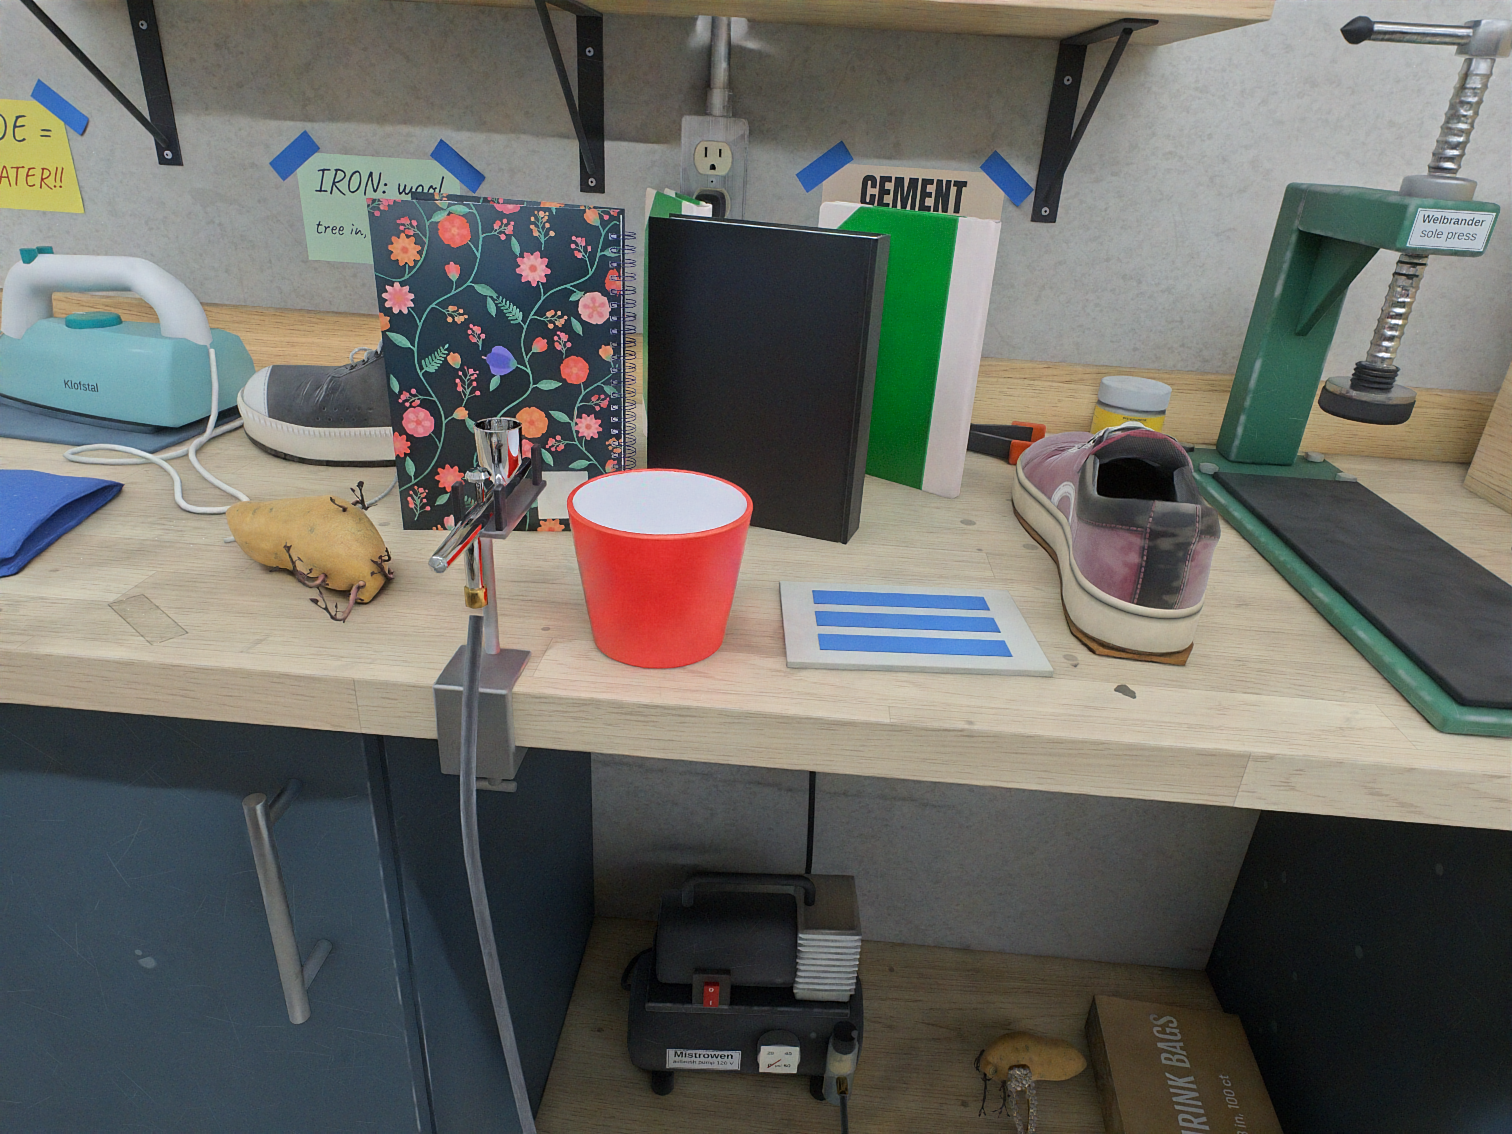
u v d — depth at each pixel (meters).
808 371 0.644
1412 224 0.636
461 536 0.445
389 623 0.546
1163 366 0.950
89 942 0.627
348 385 0.750
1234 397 0.869
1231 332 0.932
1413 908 0.879
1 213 0.959
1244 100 0.848
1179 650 0.552
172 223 0.953
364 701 0.499
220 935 0.616
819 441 0.660
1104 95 0.853
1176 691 0.526
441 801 0.670
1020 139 0.872
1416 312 0.914
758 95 0.871
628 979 1.211
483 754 0.499
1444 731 0.501
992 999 1.215
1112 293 0.924
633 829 1.243
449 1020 0.725
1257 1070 1.074
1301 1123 1.030
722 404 0.676
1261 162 0.868
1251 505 0.755
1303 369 0.831
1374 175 0.867
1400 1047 0.882
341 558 0.551
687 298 0.655
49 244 0.969
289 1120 0.692
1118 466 0.775
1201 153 0.868
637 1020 1.029
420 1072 0.680
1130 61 0.841
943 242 0.716
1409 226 0.637
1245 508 0.763
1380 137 0.853
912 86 0.860
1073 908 1.252
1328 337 0.818
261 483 0.727
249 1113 0.692
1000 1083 1.108
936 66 0.852
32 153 0.931
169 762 0.558
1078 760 0.487
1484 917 0.791
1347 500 0.776
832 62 0.856
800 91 0.867
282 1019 0.647
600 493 0.540
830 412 0.649
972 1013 1.194
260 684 0.499
